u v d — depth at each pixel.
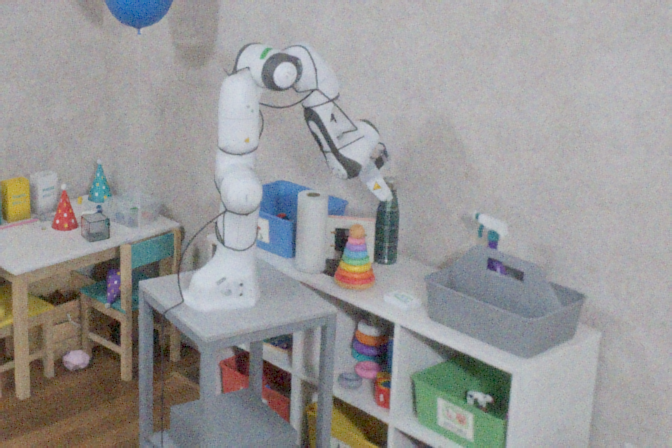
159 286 3.641
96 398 4.487
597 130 3.343
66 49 4.827
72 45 4.841
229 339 3.373
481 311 3.323
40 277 4.399
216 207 4.602
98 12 4.882
